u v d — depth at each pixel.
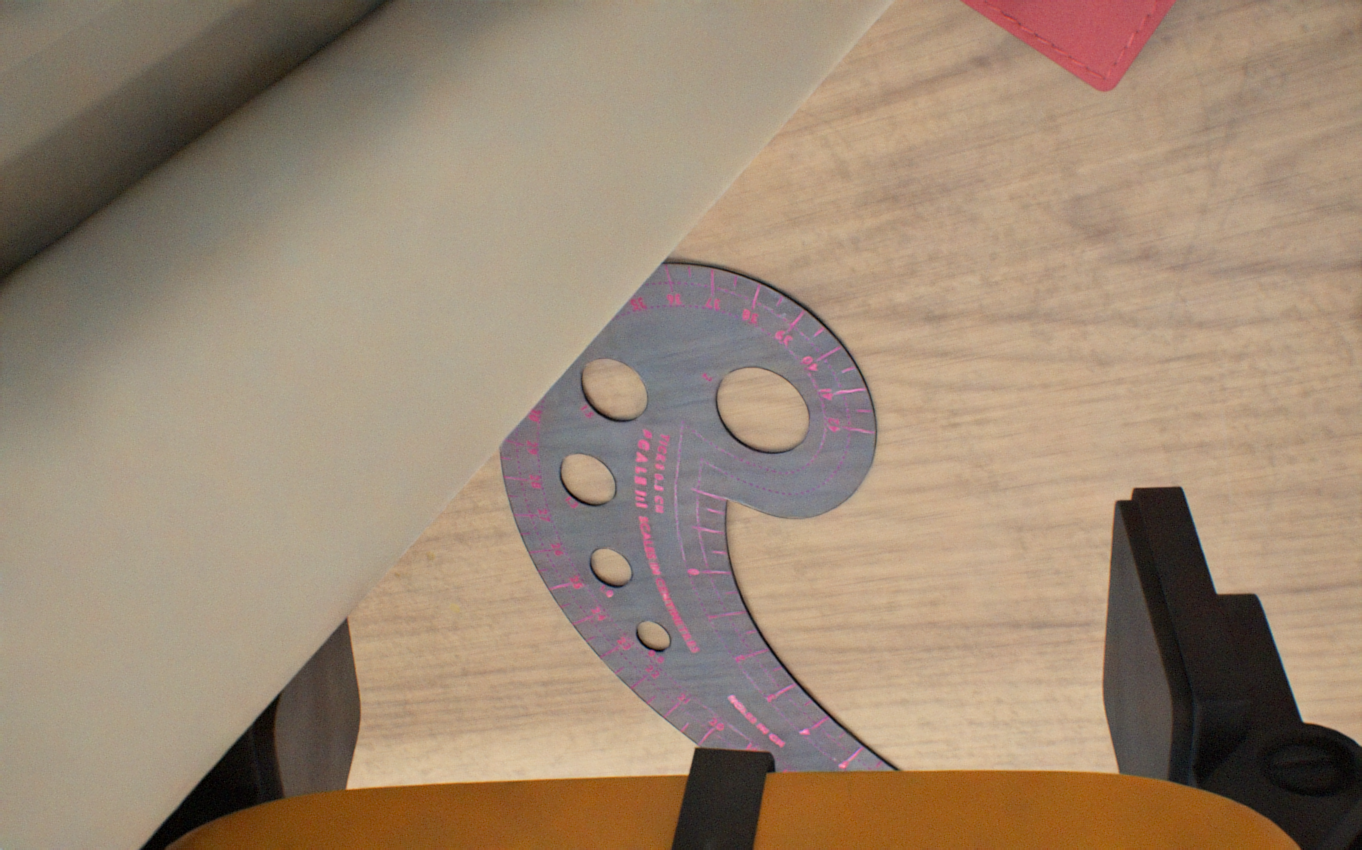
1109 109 0.372
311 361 0.165
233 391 0.158
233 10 0.209
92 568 0.145
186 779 0.150
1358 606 0.404
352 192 0.174
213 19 0.206
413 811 0.185
